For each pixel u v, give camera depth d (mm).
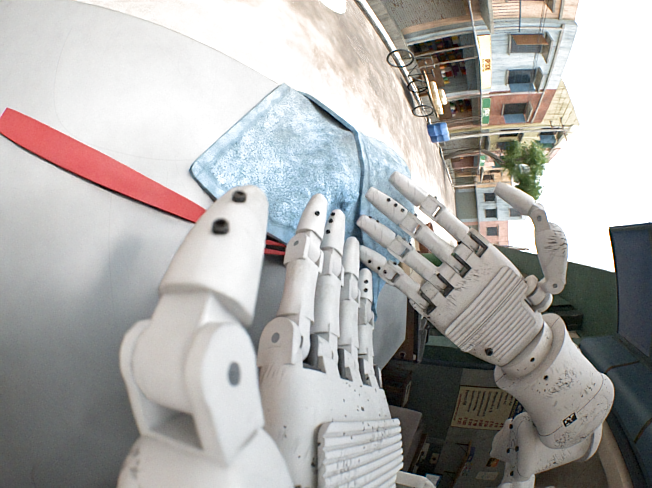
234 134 149
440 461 1946
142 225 102
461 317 150
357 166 211
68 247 65
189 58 112
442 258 164
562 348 98
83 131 66
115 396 73
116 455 57
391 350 441
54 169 55
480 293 145
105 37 57
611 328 1066
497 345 136
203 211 132
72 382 54
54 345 51
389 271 178
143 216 102
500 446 221
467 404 1887
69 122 57
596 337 1066
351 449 53
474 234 154
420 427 1659
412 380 2285
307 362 78
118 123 83
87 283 73
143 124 96
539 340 116
